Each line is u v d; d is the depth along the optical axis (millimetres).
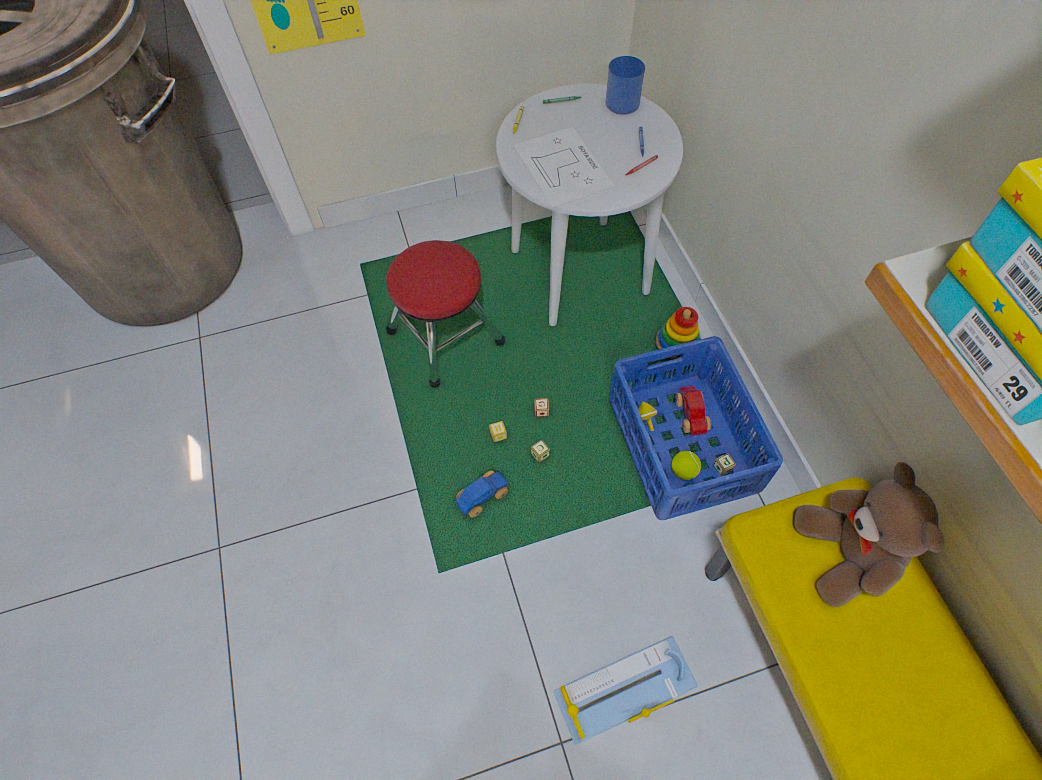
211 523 1571
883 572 1081
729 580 1489
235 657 1423
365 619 1458
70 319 1873
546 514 1565
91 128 1345
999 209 596
